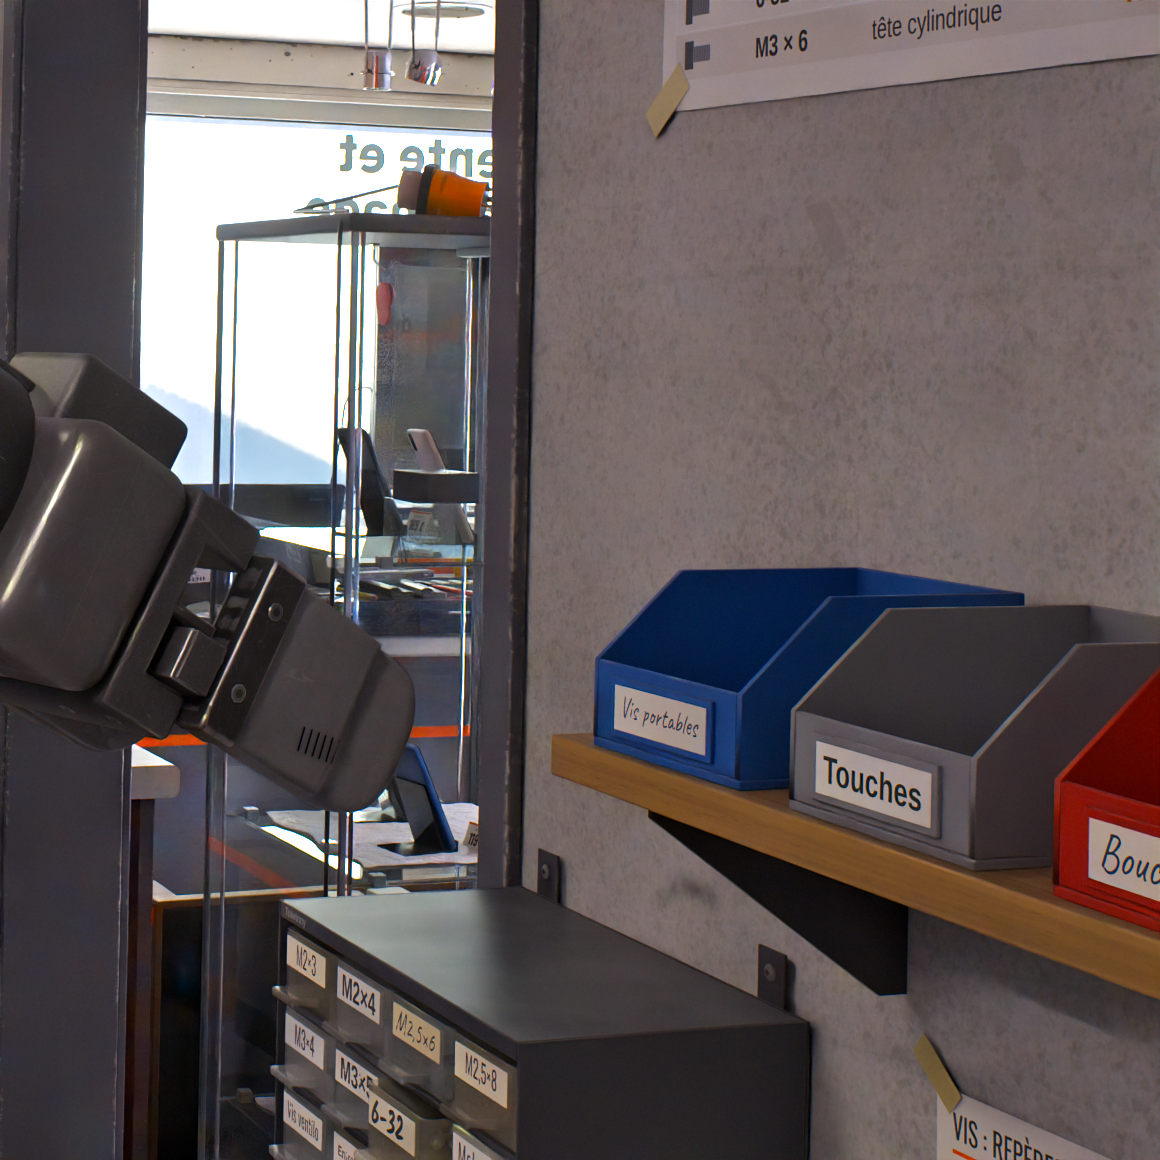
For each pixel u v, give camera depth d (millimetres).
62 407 547
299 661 537
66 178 2402
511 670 1387
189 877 4205
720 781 946
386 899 1339
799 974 1133
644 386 1277
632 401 1288
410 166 6581
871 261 1095
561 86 1369
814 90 1136
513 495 1389
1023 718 807
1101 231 956
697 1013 1126
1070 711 813
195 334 6387
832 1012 1109
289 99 6377
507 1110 1140
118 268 2418
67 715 548
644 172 1282
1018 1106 989
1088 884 749
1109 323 951
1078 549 964
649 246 1276
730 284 1203
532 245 1393
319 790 543
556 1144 1077
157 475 522
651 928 1257
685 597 1046
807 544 1136
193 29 6152
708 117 1225
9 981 2380
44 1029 2391
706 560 1217
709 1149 1101
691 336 1235
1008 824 805
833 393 1120
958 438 1035
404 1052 1229
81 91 2407
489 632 1411
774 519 1162
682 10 1247
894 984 1053
